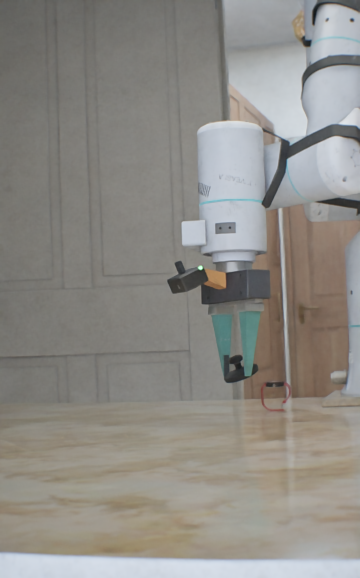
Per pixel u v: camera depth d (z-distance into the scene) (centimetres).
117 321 278.1
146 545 69.0
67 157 280.9
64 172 280.9
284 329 659.0
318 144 144.7
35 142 282.2
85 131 280.6
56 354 279.5
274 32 640.8
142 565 65.0
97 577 65.8
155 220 278.1
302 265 668.5
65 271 280.0
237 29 631.4
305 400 185.8
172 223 277.6
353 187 144.1
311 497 84.8
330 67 148.8
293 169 147.9
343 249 662.1
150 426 151.9
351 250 175.5
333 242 663.5
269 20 613.3
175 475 101.5
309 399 187.6
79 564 66.1
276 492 88.3
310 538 68.6
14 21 284.1
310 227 668.4
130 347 277.5
